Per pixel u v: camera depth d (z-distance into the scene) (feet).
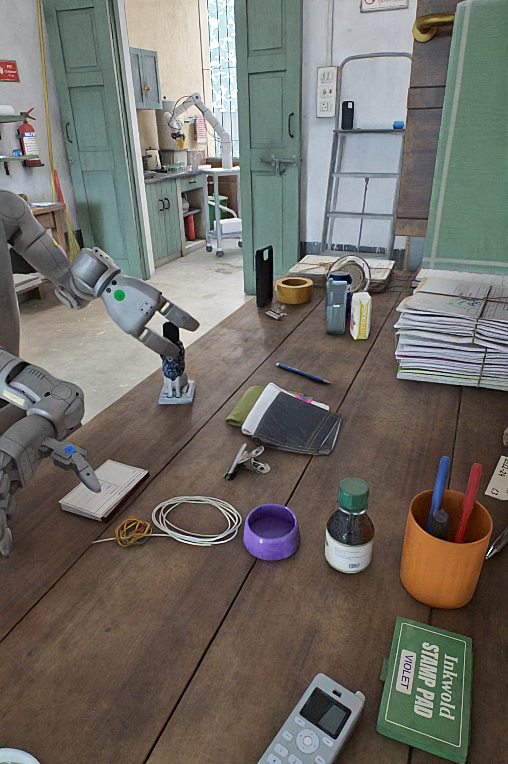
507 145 1.448
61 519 2.158
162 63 16.500
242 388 3.173
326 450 2.534
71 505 2.186
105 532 2.082
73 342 10.417
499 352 2.941
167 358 2.930
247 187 11.645
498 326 2.825
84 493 2.255
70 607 1.757
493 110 1.423
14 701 1.465
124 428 2.795
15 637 1.655
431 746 1.287
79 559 1.955
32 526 2.123
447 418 2.788
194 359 3.582
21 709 1.443
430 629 1.585
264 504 2.062
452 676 1.446
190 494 2.282
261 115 10.723
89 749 1.345
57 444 2.047
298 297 4.562
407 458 2.474
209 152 20.104
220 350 3.710
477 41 1.356
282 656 1.574
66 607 1.757
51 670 1.550
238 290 13.274
